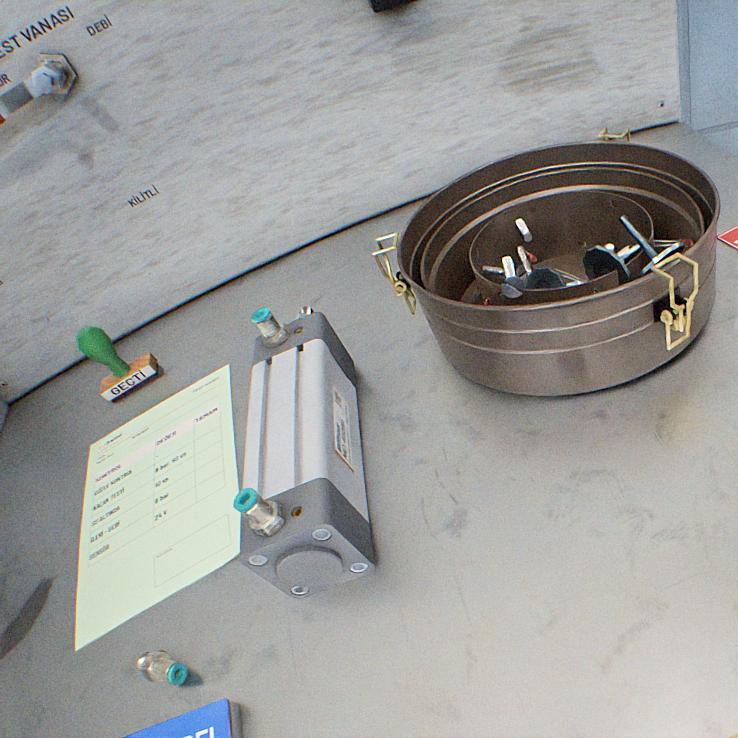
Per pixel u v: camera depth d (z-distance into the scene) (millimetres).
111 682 282
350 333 409
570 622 278
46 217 347
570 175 396
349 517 286
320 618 291
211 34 313
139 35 288
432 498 322
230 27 315
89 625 303
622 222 325
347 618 290
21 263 361
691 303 307
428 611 288
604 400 346
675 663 264
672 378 350
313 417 292
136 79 310
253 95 363
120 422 398
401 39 379
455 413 353
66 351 441
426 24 377
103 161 341
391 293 429
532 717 257
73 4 250
